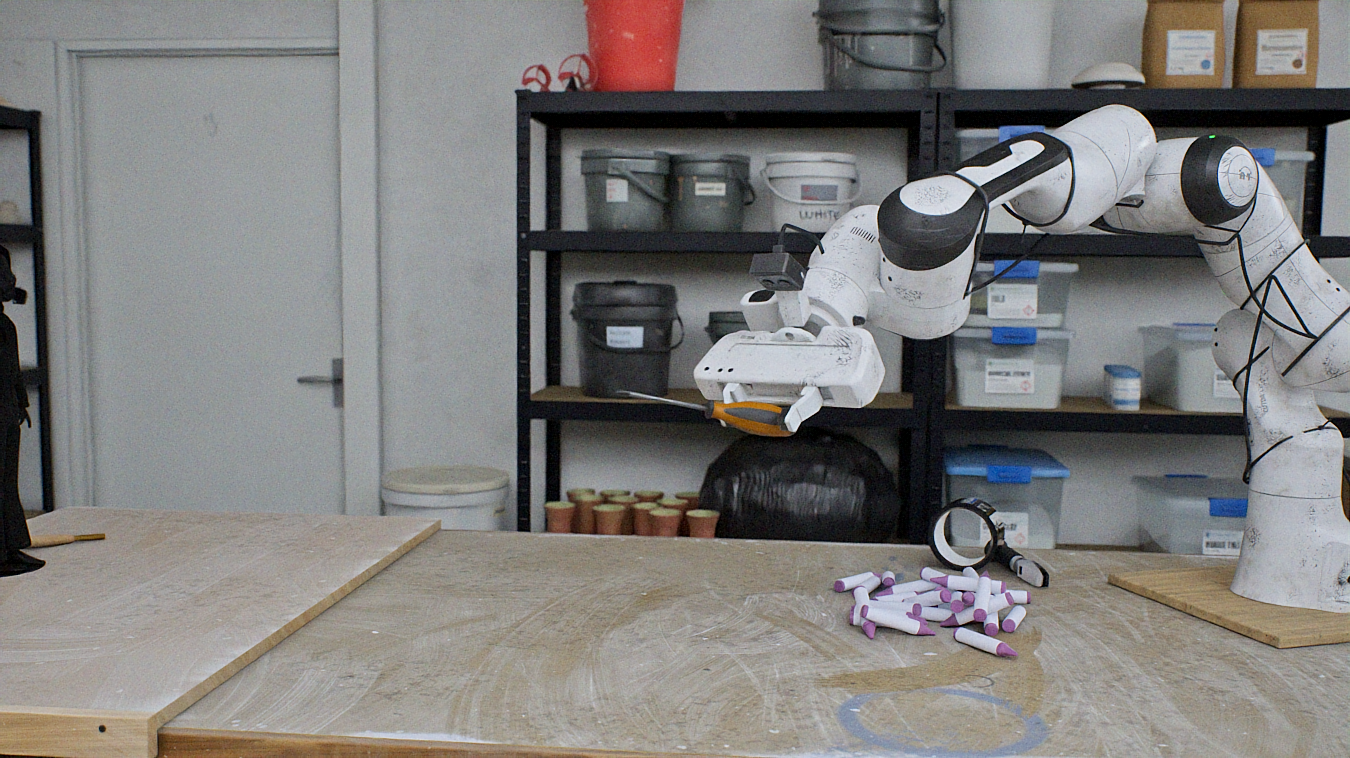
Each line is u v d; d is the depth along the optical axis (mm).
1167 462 3613
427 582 1771
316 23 3757
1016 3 3133
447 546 1998
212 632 1460
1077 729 1229
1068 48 3534
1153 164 1487
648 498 3634
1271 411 1660
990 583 1566
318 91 3837
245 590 1648
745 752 1162
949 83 3578
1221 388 3170
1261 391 1670
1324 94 3055
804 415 1245
